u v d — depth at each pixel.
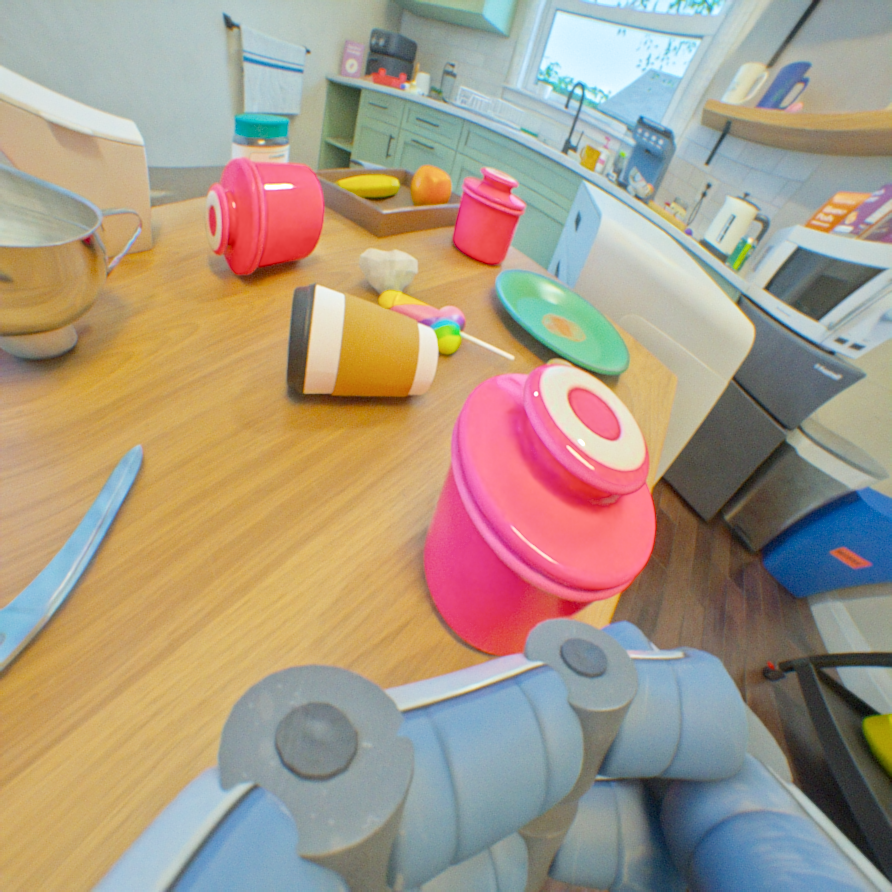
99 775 0.103
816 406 1.063
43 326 0.173
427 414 0.281
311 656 0.157
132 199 0.283
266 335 0.286
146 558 0.154
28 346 0.192
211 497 0.188
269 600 0.166
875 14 1.071
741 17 1.173
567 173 1.370
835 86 1.119
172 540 0.166
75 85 1.241
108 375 0.212
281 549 0.184
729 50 1.209
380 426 0.259
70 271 0.170
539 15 1.569
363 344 0.228
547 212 1.507
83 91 1.256
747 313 1.126
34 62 1.184
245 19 1.471
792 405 1.111
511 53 1.719
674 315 0.570
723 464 1.392
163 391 0.220
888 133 1.000
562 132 1.762
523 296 0.472
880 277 0.961
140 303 0.268
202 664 0.137
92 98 1.275
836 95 1.122
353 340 0.225
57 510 0.149
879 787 0.840
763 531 1.478
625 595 1.190
